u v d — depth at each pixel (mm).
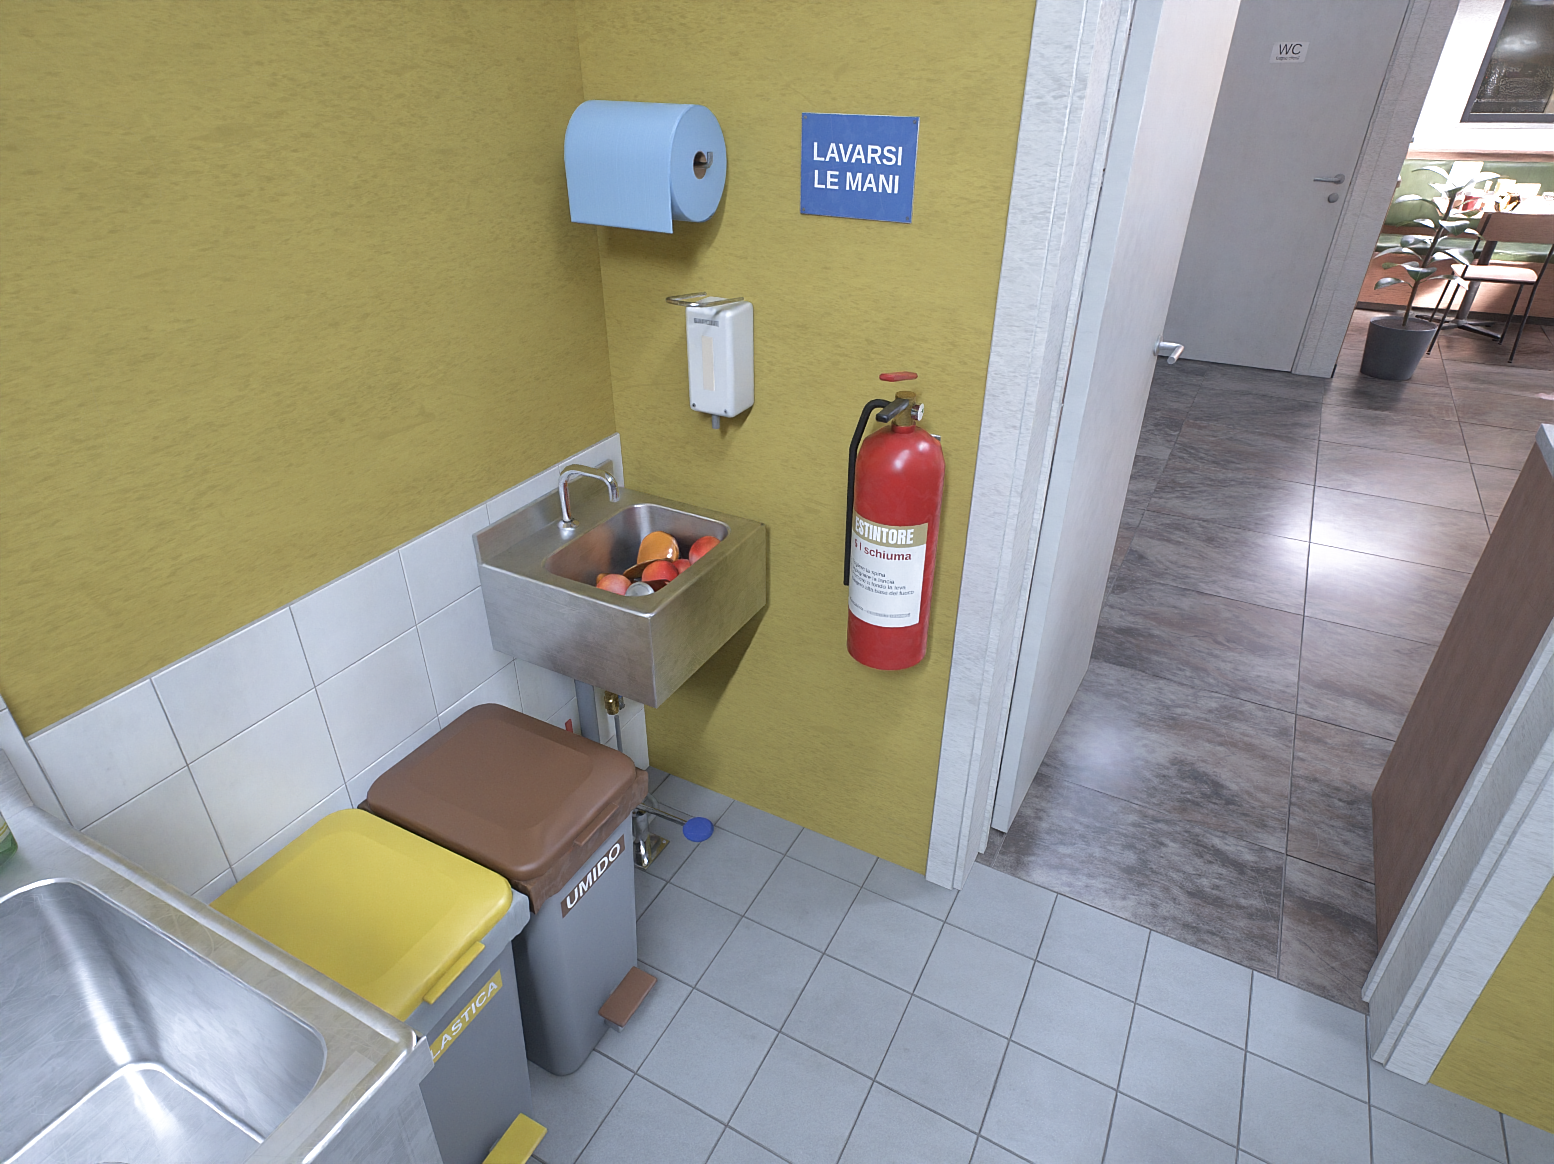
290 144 1201
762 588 1879
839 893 2080
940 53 1337
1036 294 1410
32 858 1032
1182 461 4250
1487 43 6089
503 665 1808
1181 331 5553
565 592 1586
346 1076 816
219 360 1186
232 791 1346
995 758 2036
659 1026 1801
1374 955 1960
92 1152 1058
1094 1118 1658
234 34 1114
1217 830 2258
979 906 2052
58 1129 1080
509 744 1613
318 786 1480
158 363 1124
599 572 1838
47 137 980
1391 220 6640
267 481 1283
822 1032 1791
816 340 1637
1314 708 2675
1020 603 1828
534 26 1507
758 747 2202
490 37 1436
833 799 2158
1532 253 6038
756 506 1872
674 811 2298
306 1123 782
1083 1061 1748
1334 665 2861
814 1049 1765
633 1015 1821
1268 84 4846
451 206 1445
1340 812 2317
